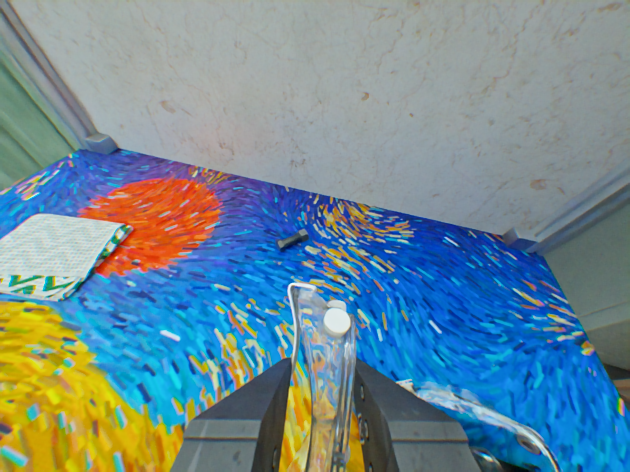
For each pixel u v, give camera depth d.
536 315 0.390
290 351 0.315
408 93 0.350
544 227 0.458
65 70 0.455
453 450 0.069
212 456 0.068
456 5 0.271
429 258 0.450
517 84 0.312
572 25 0.262
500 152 0.383
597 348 1.042
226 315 0.338
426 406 0.085
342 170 0.483
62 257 0.354
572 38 0.270
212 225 0.450
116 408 0.259
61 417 0.249
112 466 0.230
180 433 0.250
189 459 0.067
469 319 0.373
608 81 0.290
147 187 0.502
